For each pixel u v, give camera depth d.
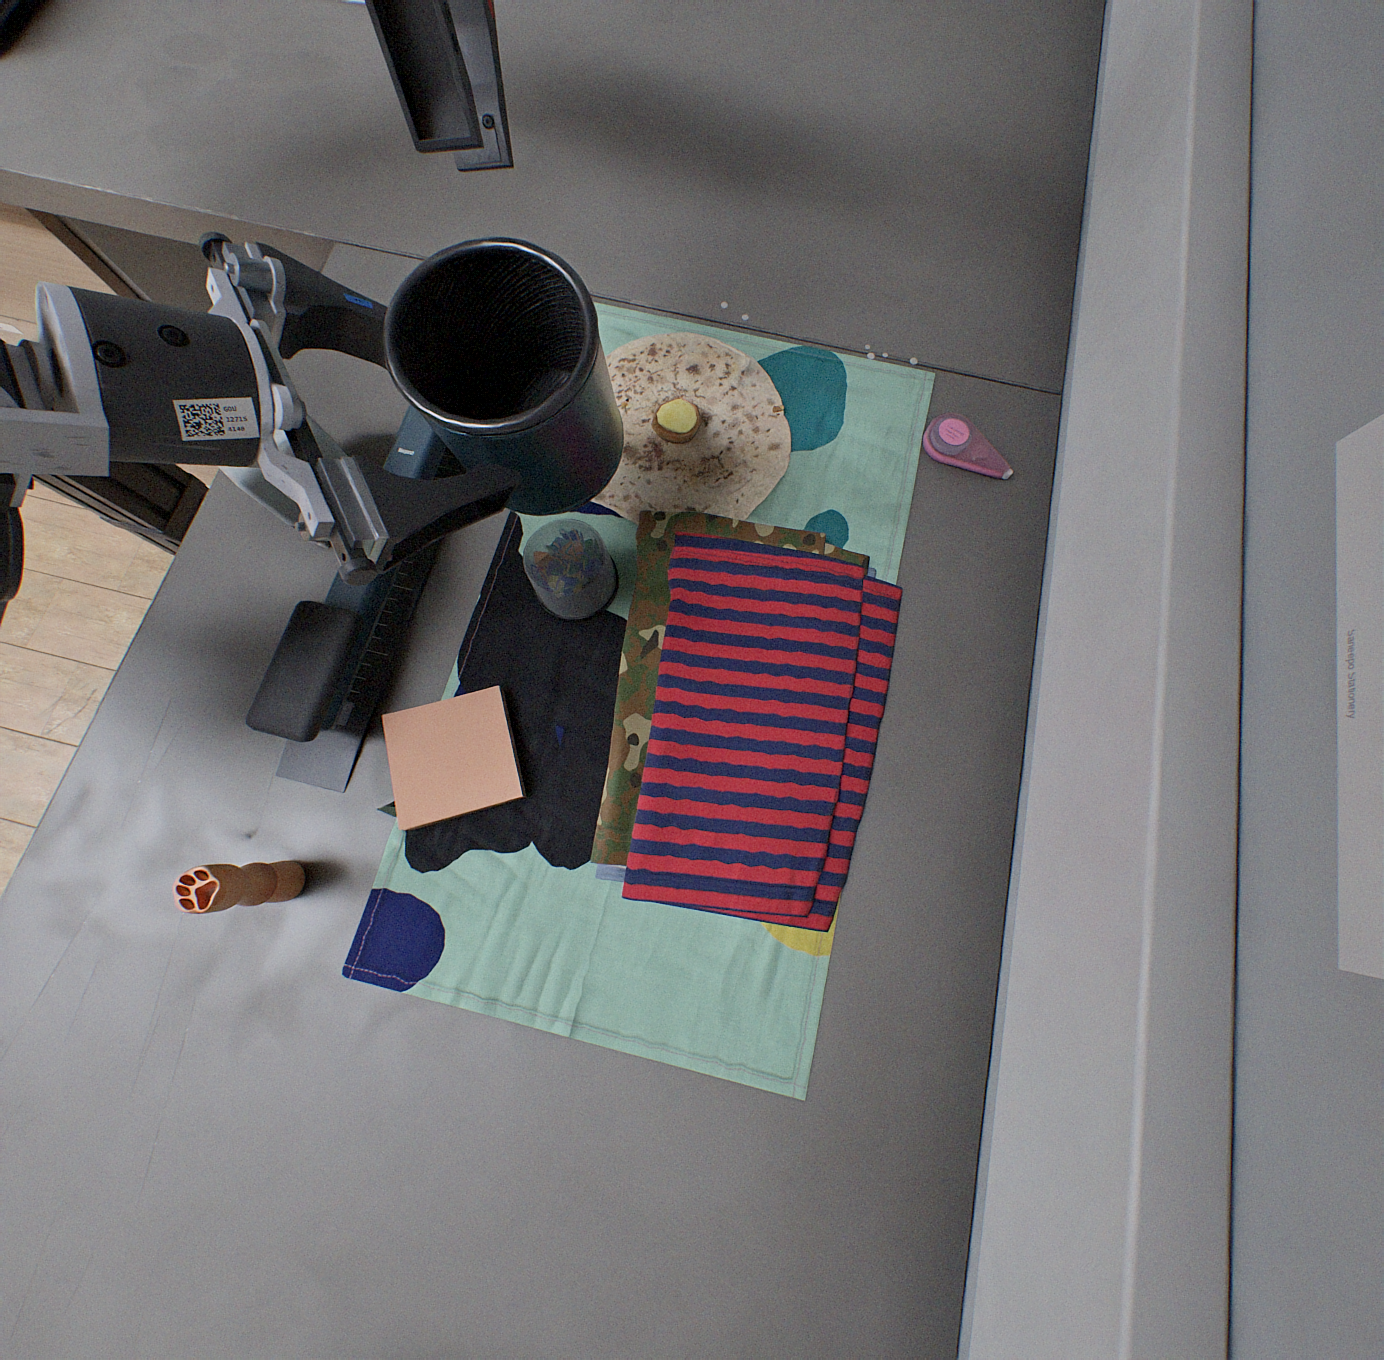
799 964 0.392
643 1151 0.366
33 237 0.666
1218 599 0.268
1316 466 0.250
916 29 0.615
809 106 0.586
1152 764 0.251
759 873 0.391
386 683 0.435
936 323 0.523
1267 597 0.259
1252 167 0.336
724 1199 0.360
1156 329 0.324
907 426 0.495
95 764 0.418
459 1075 0.374
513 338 0.352
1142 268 0.354
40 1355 0.337
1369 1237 0.173
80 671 1.350
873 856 0.411
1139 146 0.395
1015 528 0.475
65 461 0.209
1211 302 0.309
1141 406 0.321
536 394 0.379
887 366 0.510
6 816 1.270
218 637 0.443
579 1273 0.350
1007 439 0.495
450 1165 0.362
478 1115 0.369
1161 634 0.264
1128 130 0.418
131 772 0.417
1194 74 0.351
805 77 0.596
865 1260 0.354
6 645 1.363
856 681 0.433
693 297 0.526
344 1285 0.347
